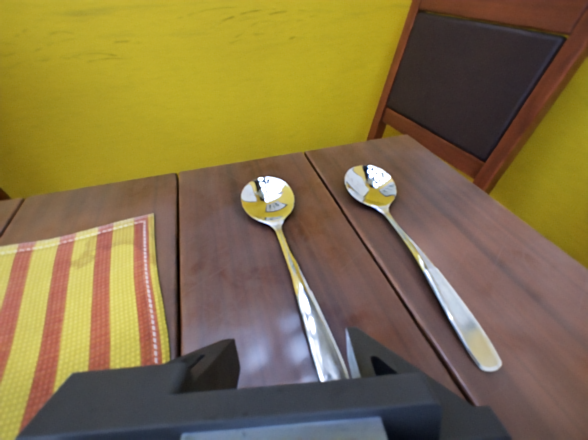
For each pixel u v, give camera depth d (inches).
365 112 39.14
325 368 5.54
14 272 7.46
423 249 7.96
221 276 7.36
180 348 6.25
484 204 9.37
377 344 3.98
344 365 5.60
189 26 27.05
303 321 6.17
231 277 7.33
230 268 7.55
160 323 6.37
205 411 2.24
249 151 37.92
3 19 23.17
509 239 8.20
